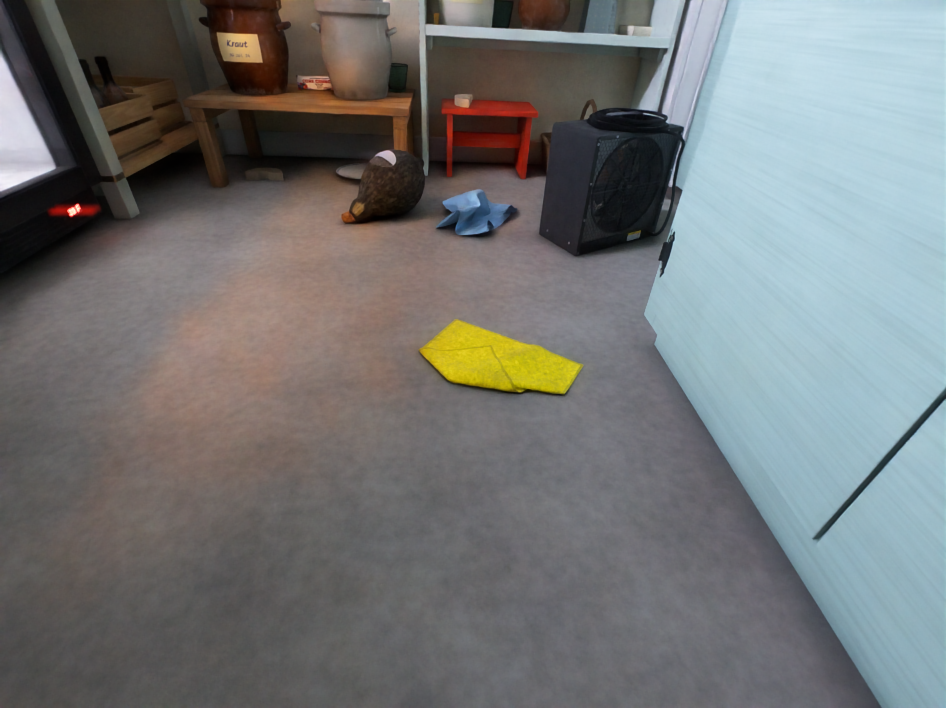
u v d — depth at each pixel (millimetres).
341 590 487
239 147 1785
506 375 762
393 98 1512
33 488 568
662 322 741
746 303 536
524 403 733
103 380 730
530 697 419
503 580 504
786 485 473
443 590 492
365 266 1088
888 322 365
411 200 1292
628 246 1258
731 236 564
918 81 343
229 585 486
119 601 468
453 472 618
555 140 1128
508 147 1730
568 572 514
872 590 379
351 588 489
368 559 515
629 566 523
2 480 575
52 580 481
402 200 1273
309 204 1400
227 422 671
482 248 1202
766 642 466
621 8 1611
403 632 457
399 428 677
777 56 487
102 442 630
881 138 372
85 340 810
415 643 450
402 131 1419
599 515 575
